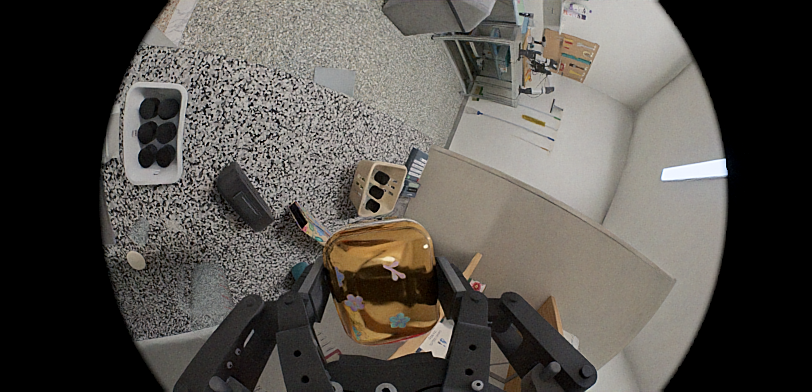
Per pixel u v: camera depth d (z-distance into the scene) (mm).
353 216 554
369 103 1332
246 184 210
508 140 2214
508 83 2099
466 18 730
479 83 2189
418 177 711
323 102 308
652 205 621
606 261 357
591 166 1559
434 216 745
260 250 318
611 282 333
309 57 764
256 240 303
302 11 526
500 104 2217
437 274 101
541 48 1364
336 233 85
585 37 755
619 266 320
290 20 518
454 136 2672
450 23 833
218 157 181
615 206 1281
